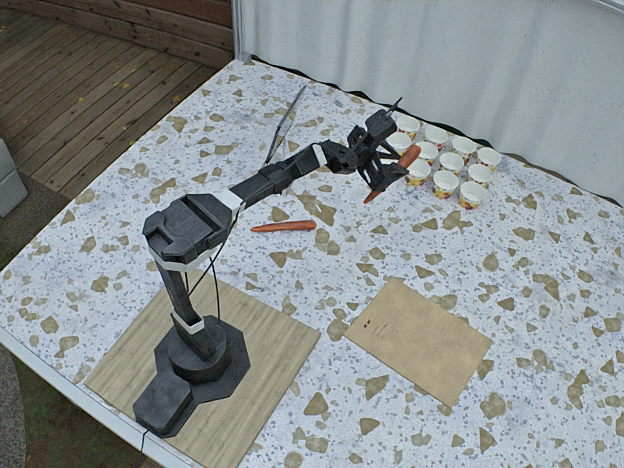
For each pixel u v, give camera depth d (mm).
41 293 1214
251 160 1526
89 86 3039
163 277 846
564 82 1332
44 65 3195
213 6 2802
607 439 1039
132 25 3230
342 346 1173
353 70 1688
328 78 1767
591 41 1205
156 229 774
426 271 1310
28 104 2928
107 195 1421
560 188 1521
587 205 1484
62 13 3476
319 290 1262
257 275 1281
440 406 1091
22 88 3035
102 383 1066
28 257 1278
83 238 1325
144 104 2933
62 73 3131
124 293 1229
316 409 1079
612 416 1073
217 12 2822
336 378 1124
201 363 1025
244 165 1512
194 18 2952
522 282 1300
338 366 1142
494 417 1076
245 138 1585
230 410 1050
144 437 1021
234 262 1301
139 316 1173
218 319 1079
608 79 1257
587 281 1309
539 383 1127
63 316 1179
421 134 1634
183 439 1005
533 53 1316
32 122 2827
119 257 1293
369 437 1044
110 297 1220
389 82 1653
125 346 1124
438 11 1379
